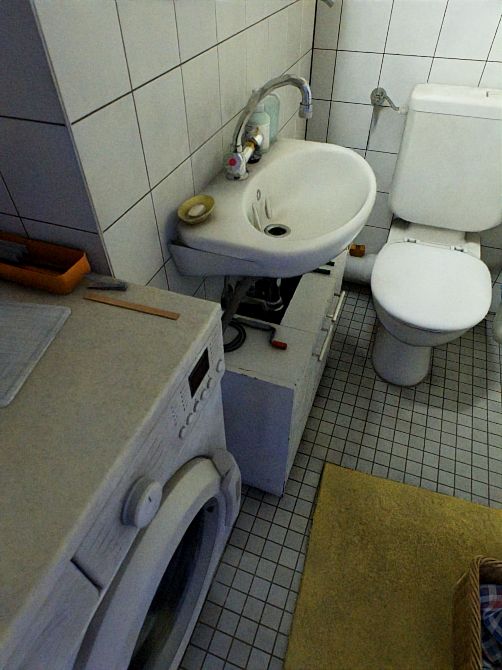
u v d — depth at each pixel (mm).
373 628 1035
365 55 1379
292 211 1041
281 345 977
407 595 1084
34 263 668
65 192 593
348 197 988
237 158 837
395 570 1124
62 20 471
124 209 662
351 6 1307
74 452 445
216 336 629
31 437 458
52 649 404
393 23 1299
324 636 1023
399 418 1466
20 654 357
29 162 579
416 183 1428
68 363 532
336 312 1154
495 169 1316
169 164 754
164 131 714
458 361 1644
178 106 735
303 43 1315
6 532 389
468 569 1024
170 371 521
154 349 547
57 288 615
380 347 1585
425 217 1497
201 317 589
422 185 1425
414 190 1446
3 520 396
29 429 465
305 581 1105
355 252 1738
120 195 644
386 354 1539
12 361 530
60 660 424
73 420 473
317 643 1013
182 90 735
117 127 600
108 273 677
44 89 494
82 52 508
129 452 451
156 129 690
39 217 647
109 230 640
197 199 836
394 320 1264
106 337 563
